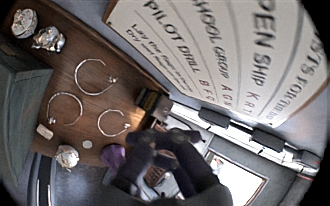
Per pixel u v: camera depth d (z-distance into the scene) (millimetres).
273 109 79
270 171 462
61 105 182
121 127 320
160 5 59
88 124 244
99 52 212
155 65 191
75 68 185
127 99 307
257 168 599
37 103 117
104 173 1385
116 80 265
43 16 76
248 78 78
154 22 82
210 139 1115
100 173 1329
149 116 387
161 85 333
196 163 72
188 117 1333
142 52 162
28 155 472
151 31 98
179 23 70
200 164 70
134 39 131
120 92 285
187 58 116
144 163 83
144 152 92
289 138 92
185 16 60
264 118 112
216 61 90
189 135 119
